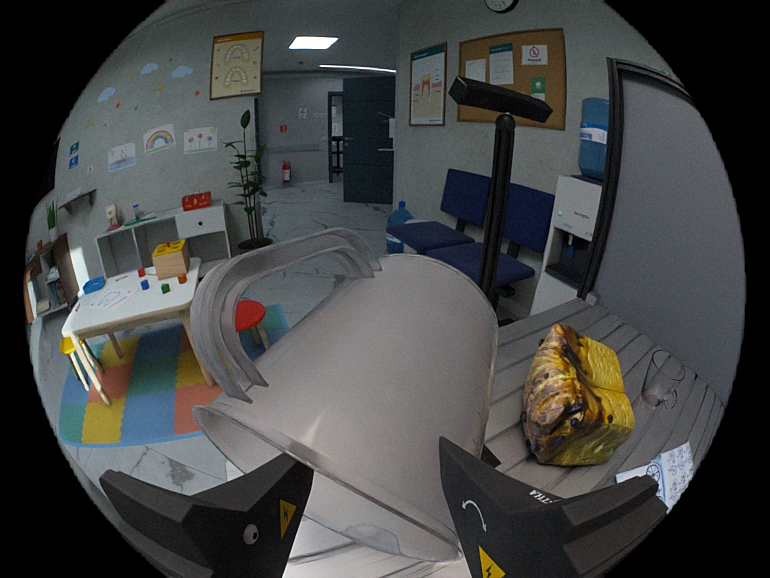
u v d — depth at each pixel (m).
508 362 0.502
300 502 0.086
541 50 1.236
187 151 2.067
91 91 1.149
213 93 1.940
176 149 2.010
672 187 0.418
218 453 1.026
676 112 0.323
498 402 0.437
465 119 1.978
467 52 1.739
